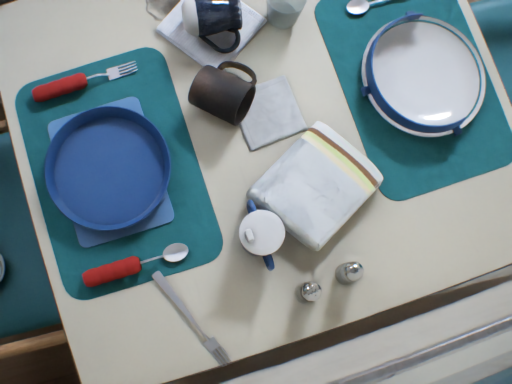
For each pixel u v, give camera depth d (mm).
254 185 1282
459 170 1344
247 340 1267
